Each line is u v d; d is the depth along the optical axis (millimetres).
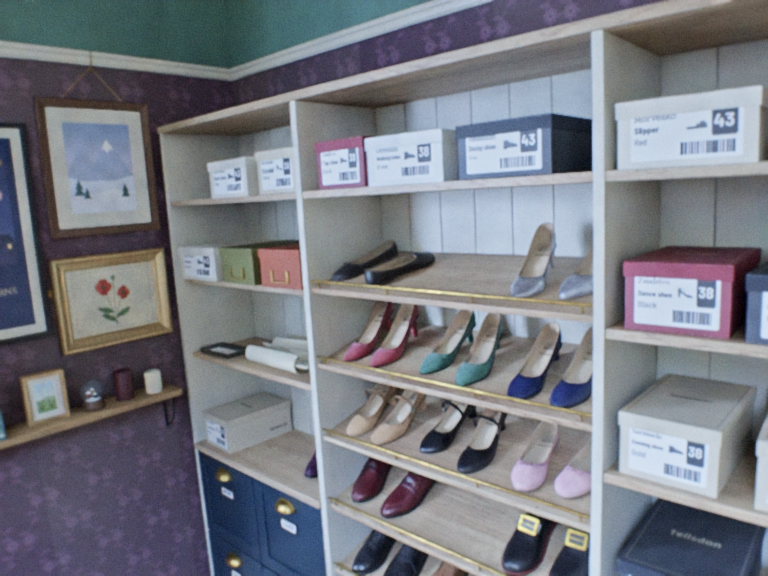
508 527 1600
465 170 1314
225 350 2318
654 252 1230
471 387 1459
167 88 2246
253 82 2358
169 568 2381
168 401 2338
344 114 1803
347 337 1877
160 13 2202
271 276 1868
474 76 1450
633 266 1107
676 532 1278
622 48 1133
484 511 1679
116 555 2208
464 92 1667
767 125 990
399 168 1438
